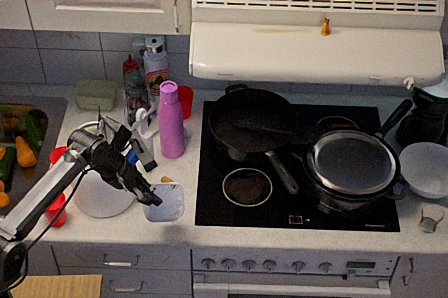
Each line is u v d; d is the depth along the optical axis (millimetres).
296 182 1914
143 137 1818
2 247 1236
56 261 1911
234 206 1847
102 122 1423
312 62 1490
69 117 2075
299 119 2093
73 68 2126
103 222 1802
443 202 1885
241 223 1808
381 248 1772
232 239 1776
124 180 1478
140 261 1890
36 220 1295
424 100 1856
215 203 1852
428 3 1516
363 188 1760
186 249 1837
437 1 1516
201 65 1480
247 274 1925
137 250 1846
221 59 1488
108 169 1445
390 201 1876
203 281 1910
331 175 1794
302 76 1484
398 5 1515
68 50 2071
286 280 1945
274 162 1862
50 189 1305
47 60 2103
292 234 1793
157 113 2038
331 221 1821
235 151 1913
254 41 1510
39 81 2171
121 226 1794
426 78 1484
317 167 1804
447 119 2021
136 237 1771
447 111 1871
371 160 1843
